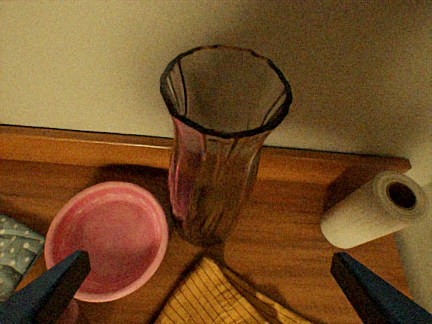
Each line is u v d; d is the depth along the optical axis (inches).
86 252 3.92
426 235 13.52
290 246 11.38
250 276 10.60
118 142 10.74
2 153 11.90
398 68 7.44
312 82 8.10
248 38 6.89
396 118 9.34
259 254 11.10
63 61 7.84
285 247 11.34
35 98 9.36
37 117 10.36
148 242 10.66
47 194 11.73
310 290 10.49
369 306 3.00
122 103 9.40
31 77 8.47
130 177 12.52
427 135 10.11
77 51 7.50
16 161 12.48
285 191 12.79
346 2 5.93
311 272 10.86
